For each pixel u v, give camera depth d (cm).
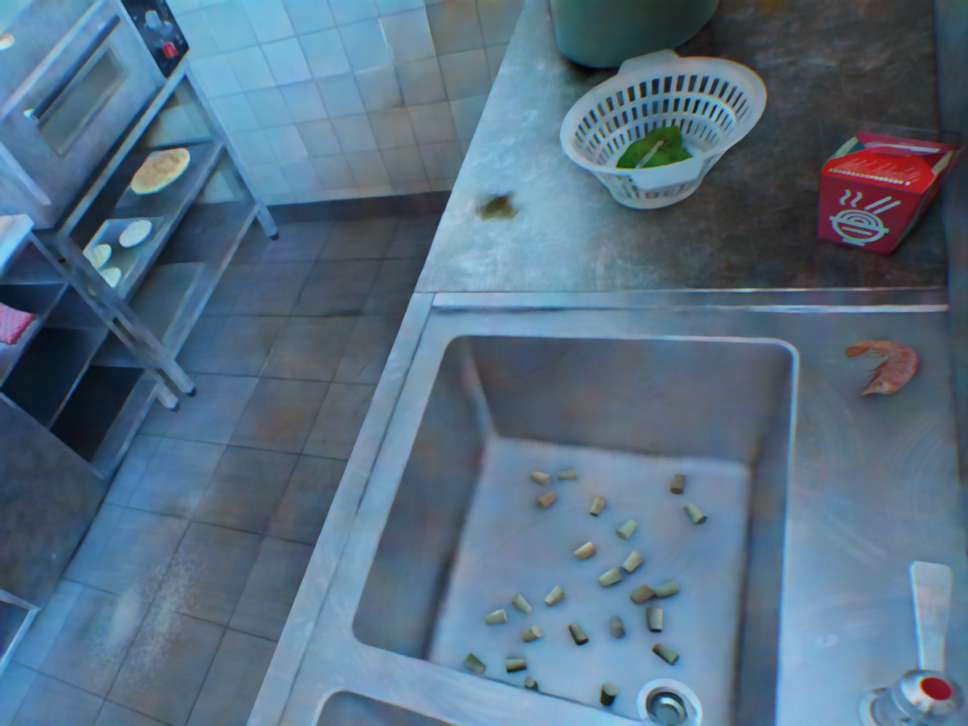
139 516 232.6
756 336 85.6
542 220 110.0
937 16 101.7
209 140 259.3
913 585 55.9
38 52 182.7
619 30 116.4
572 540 110.8
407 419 99.0
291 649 84.9
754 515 99.6
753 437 100.1
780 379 87.7
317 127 247.6
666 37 116.7
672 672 95.2
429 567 106.7
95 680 202.4
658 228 100.1
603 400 105.6
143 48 208.9
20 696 209.4
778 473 81.9
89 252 240.7
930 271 81.0
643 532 107.2
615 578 103.6
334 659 82.9
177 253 278.0
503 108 130.7
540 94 128.8
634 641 99.2
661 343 91.3
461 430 113.7
